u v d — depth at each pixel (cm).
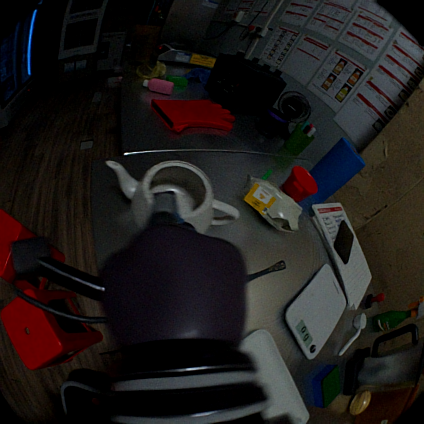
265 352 23.3
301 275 33.9
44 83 153.8
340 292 33.4
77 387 35.1
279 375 21.3
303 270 34.7
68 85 164.6
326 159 42.9
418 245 31.3
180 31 83.2
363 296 38.9
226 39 96.7
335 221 45.0
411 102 17.1
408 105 18.9
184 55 74.8
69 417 20.7
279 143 60.0
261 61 79.8
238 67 47.7
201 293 6.2
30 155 97.7
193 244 7.6
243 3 61.3
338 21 24.5
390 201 37.0
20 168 88.8
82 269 84.2
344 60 38.0
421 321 22.1
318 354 25.5
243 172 42.8
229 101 55.5
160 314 5.5
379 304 47.1
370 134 44.2
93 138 130.9
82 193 105.2
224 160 42.6
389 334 19.8
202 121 45.1
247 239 33.5
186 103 48.1
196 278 6.5
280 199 32.5
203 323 5.5
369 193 44.5
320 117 63.4
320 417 15.8
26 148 98.0
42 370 39.9
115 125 147.6
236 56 48.1
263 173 45.7
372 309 38.1
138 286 6.3
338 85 47.9
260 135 57.3
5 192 74.6
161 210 9.5
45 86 150.0
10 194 77.0
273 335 25.6
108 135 138.3
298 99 48.6
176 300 5.8
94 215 25.4
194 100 51.2
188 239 7.7
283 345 25.0
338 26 27.0
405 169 29.1
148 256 6.9
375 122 40.0
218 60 49.6
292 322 26.0
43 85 150.2
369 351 25.5
